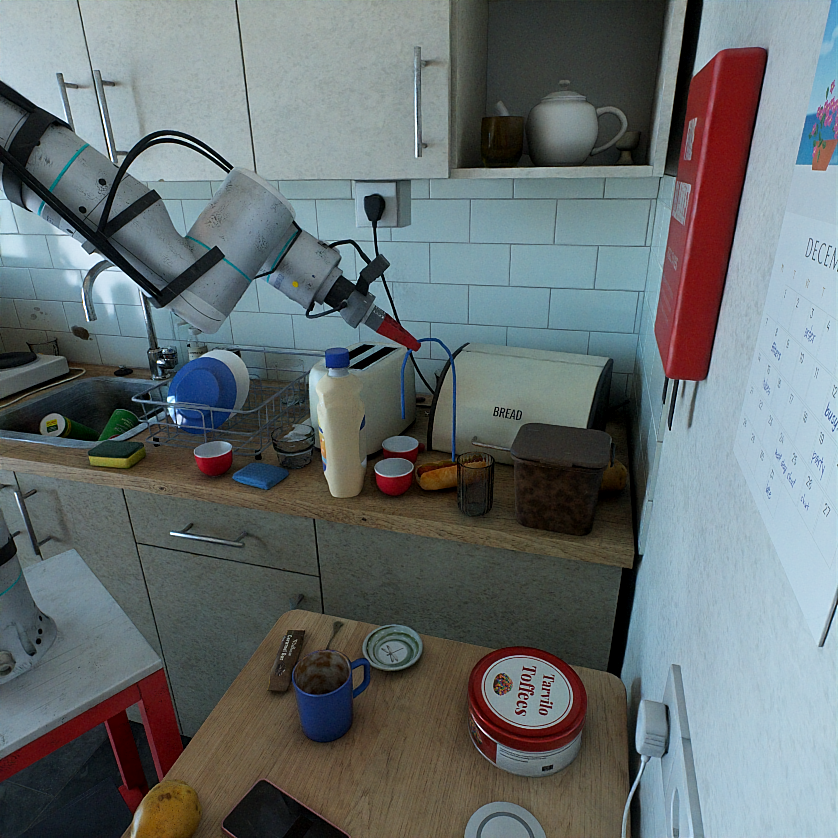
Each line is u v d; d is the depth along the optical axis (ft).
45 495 4.414
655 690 2.315
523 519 3.319
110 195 2.227
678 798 1.652
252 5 3.508
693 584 1.827
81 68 3.965
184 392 4.404
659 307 2.341
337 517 3.602
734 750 1.256
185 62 3.751
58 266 5.933
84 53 3.919
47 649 2.862
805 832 0.880
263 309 5.454
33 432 5.241
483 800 2.407
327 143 3.693
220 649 4.524
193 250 2.466
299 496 3.689
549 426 3.447
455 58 3.369
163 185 5.259
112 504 4.241
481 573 3.545
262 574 4.080
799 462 1.034
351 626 3.329
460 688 2.923
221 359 4.590
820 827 0.835
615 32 3.871
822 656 0.884
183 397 4.399
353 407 3.436
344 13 3.384
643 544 3.057
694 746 1.604
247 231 2.501
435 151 3.530
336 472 3.574
